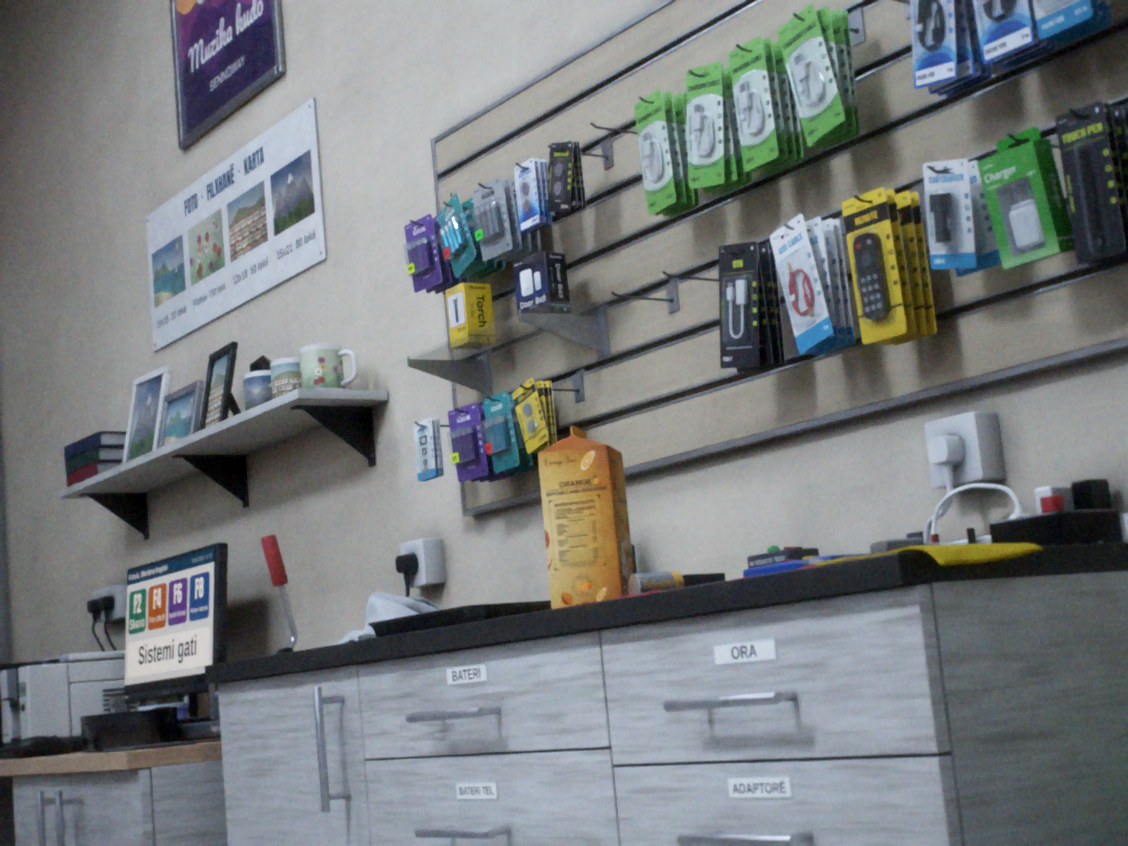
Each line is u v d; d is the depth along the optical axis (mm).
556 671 2000
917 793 1548
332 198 3523
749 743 1730
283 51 3703
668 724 1833
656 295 2633
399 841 2284
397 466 3298
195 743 2817
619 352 2705
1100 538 1769
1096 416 2004
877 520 2283
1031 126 2060
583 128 2791
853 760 1613
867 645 1600
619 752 1902
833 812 1633
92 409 4600
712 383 2546
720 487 2539
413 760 2257
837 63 2207
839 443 2341
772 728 1703
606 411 2732
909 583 1547
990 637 1593
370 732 2350
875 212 2130
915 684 1551
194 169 4082
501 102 2983
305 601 3598
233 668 2656
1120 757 1666
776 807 1697
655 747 1851
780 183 2413
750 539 2484
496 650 2102
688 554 2596
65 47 4801
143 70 4343
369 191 3399
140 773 2719
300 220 3623
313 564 3571
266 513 3750
